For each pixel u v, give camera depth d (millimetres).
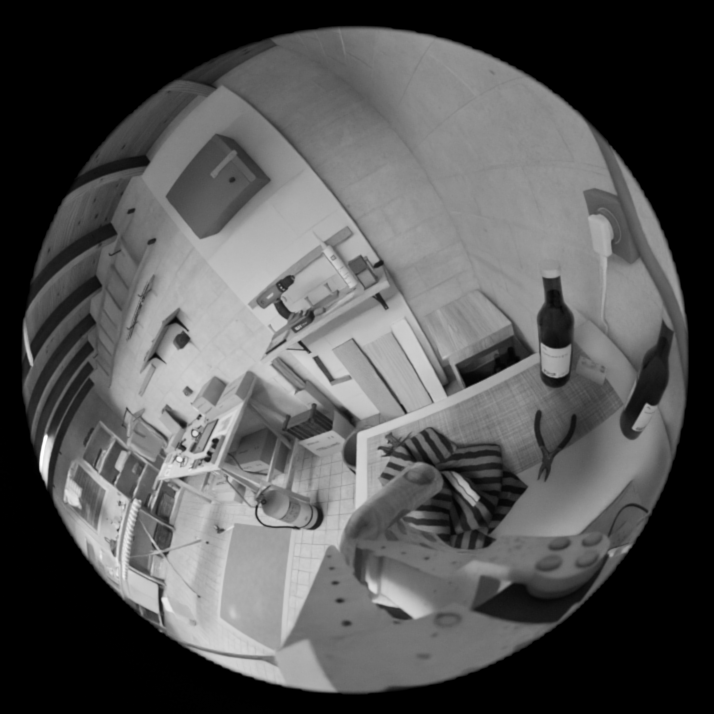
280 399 1710
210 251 946
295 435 1522
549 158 156
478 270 981
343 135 665
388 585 51
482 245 743
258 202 815
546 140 125
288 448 1988
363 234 979
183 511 2274
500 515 209
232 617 730
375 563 57
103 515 1142
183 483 1734
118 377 1712
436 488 106
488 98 137
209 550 1462
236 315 1260
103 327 1270
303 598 825
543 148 149
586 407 214
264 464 1696
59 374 811
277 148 653
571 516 140
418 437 370
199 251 938
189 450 1379
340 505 1273
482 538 196
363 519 83
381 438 438
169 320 1157
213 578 1144
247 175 612
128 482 1992
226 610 800
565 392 256
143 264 944
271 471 1603
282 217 871
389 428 446
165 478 1473
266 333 1338
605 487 123
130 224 777
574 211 193
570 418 227
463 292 1137
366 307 1159
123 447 2210
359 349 1288
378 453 415
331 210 858
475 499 234
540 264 191
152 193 696
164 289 1117
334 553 62
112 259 842
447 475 284
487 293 1032
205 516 1919
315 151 716
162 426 2244
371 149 711
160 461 2784
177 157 564
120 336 1343
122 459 1944
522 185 289
